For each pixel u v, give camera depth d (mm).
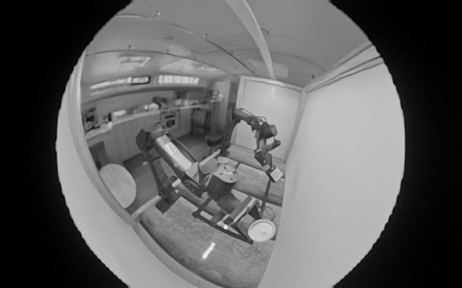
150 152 325
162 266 142
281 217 470
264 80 870
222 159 760
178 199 516
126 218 241
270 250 302
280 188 703
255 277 178
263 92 948
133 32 239
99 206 93
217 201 294
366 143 93
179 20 337
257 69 1775
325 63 513
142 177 1405
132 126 1591
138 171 1488
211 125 2908
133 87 1467
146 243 223
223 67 2076
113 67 617
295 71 1172
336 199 149
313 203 250
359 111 118
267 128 518
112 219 125
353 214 71
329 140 281
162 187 389
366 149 91
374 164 60
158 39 540
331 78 246
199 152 2484
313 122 497
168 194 416
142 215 342
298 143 750
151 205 420
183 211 456
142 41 450
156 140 279
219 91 3451
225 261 255
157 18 200
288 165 868
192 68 2071
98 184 140
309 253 114
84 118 599
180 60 1367
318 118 426
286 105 895
